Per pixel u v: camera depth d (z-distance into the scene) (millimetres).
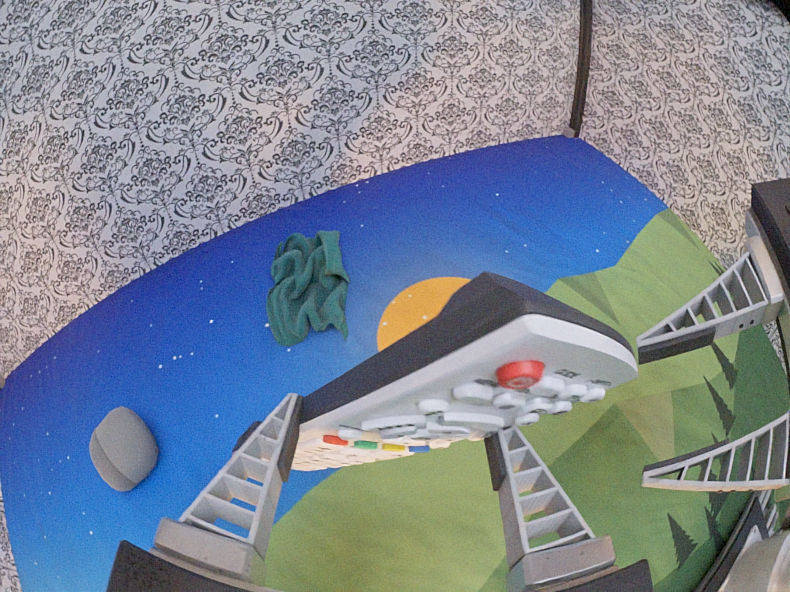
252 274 405
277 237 441
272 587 209
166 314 377
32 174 206
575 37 429
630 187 510
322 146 438
